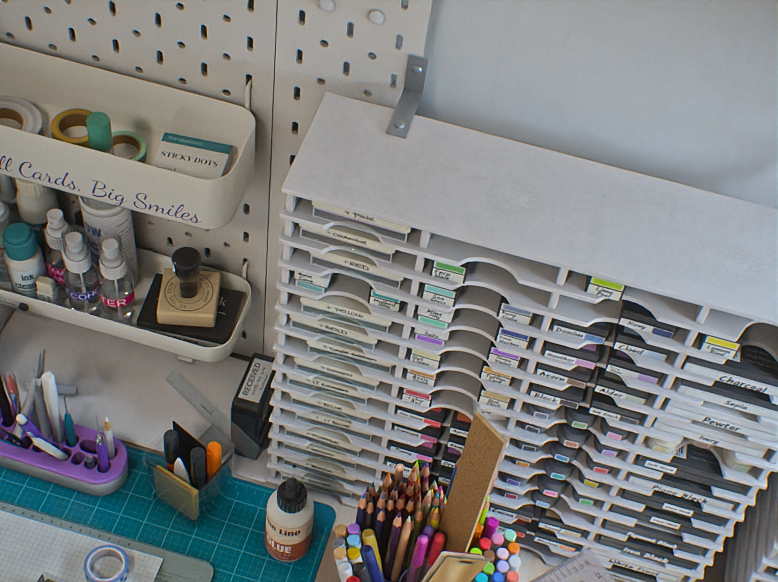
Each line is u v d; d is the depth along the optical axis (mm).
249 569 1167
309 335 1026
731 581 1183
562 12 912
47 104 1098
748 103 928
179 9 980
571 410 1018
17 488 1197
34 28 1038
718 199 932
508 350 965
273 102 1032
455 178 918
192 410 1274
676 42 904
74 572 1142
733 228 913
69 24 1024
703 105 941
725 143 962
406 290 956
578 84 958
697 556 1124
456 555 833
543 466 1102
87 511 1189
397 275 943
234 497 1214
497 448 900
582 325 918
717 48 899
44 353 1172
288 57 986
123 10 996
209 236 1186
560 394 996
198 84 1036
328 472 1195
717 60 906
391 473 1161
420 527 1061
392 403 1065
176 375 1137
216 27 982
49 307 1178
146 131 1089
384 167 918
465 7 932
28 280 1166
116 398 1274
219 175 1037
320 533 1198
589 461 1067
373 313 976
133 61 1036
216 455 1144
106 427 1155
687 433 992
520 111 994
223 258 1206
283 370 1072
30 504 1187
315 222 914
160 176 988
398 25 931
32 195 1137
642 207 918
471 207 900
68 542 1160
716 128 954
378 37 945
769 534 1107
